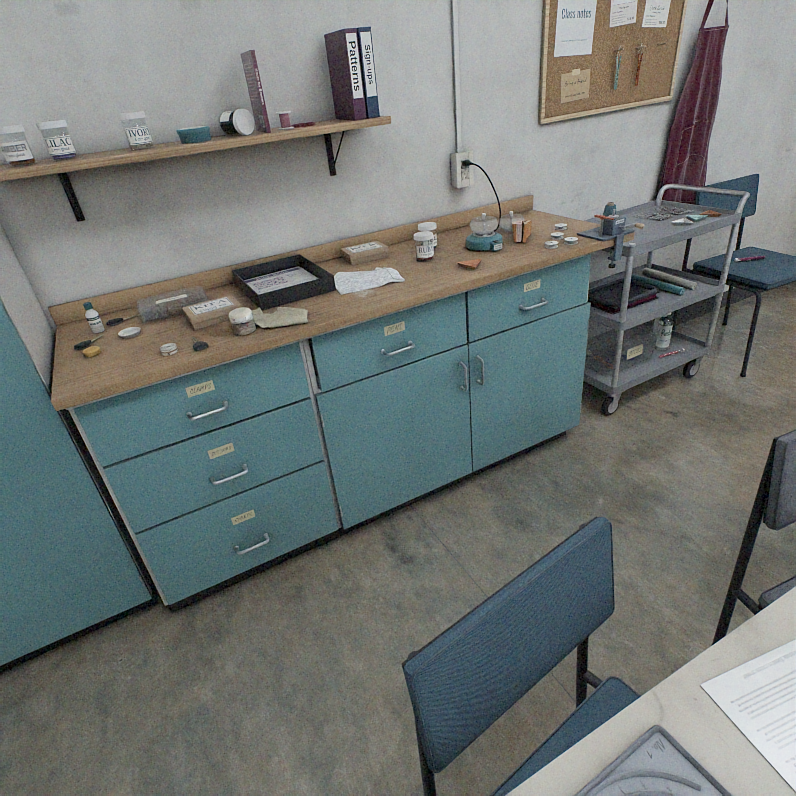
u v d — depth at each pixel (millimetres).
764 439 2223
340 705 1455
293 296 1627
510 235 2017
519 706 1408
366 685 1495
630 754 627
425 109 1927
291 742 1388
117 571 1612
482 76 1977
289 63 1666
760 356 2786
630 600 1642
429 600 1710
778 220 3224
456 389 1857
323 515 1813
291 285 1731
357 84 1600
